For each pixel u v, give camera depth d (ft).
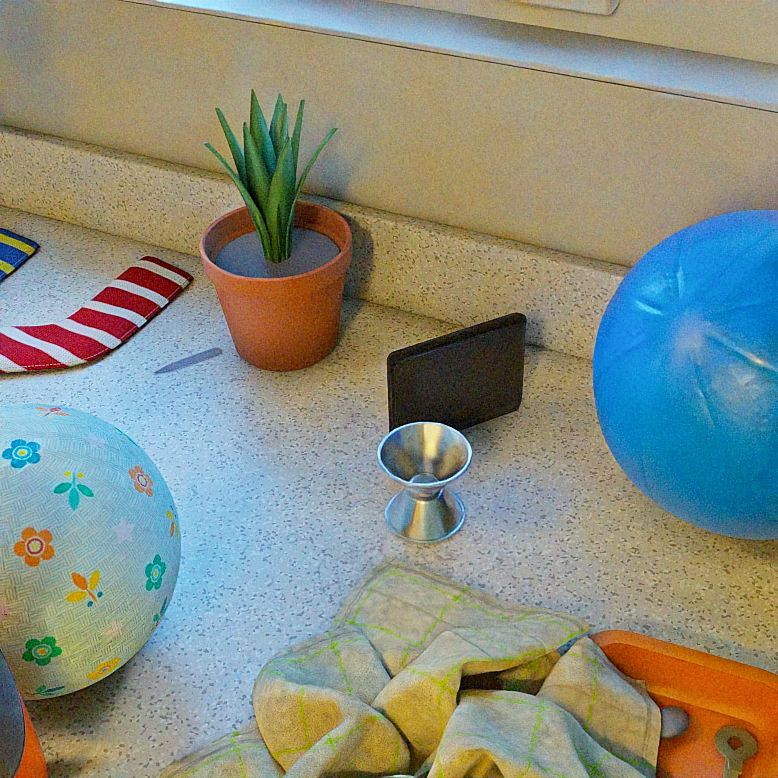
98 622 2.052
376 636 2.364
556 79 2.758
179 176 3.438
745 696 2.218
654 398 2.275
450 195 3.103
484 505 2.725
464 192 3.076
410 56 2.904
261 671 2.300
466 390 2.848
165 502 2.219
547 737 1.992
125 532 2.080
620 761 2.055
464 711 2.016
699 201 2.777
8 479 2.012
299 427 2.963
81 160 3.590
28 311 3.407
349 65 3.002
